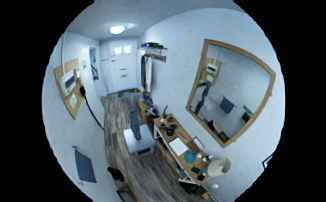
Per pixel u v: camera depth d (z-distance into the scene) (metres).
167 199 0.499
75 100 0.579
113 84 2.693
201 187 0.649
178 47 0.740
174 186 0.764
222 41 0.322
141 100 1.924
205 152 0.703
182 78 0.842
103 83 2.388
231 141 0.401
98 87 2.324
